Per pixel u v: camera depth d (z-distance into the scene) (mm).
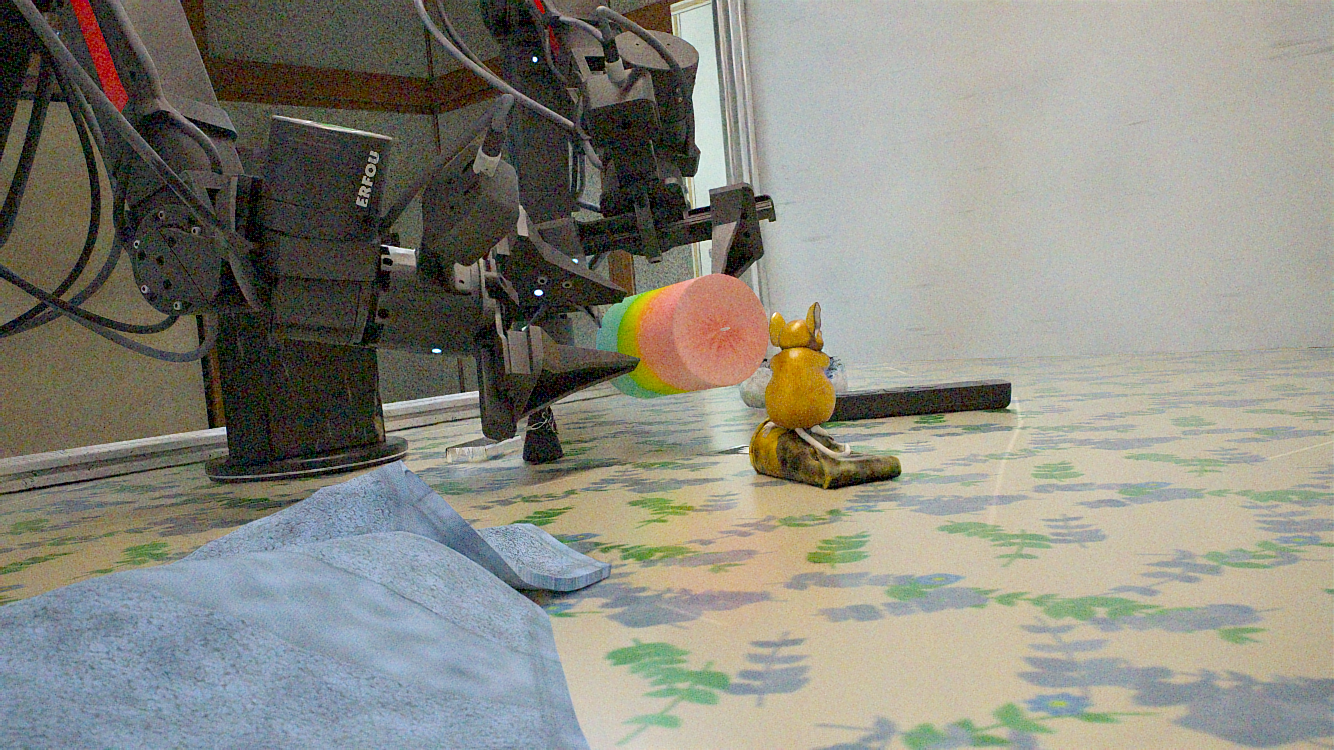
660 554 416
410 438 931
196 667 211
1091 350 1169
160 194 628
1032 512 431
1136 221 1122
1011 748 219
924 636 293
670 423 868
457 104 3990
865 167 1335
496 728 227
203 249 600
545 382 662
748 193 753
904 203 1306
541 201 1106
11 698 179
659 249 785
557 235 757
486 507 555
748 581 365
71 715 180
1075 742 219
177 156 620
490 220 569
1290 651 258
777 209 1434
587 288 697
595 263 1105
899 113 1298
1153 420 650
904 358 1327
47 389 3157
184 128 618
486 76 853
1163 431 605
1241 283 1064
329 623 244
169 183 546
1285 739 212
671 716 252
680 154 826
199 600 230
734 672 278
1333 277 1014
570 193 1110
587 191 3612
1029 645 278
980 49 1222
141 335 3344
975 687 253
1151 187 1109
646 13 3327
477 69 854
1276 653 258
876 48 1309
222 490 708
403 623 261
